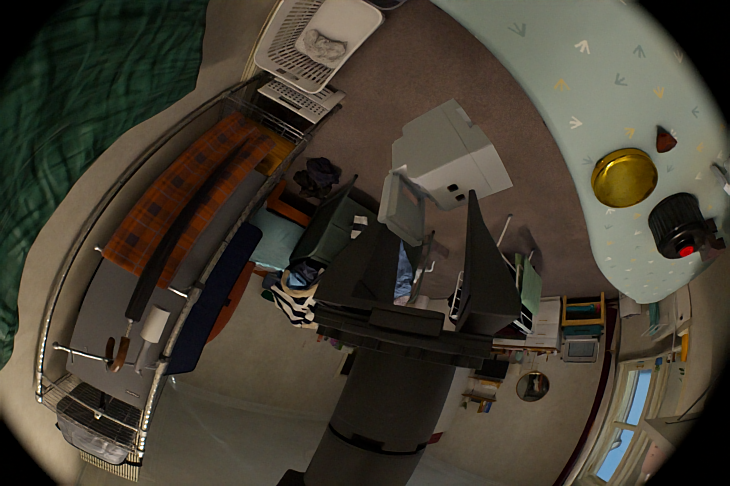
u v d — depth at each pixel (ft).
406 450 0.227
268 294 10.491
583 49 0.168
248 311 10.628
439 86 2.413
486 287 0.265
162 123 1.667
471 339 0.254
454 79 2.222
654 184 0.287
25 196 0.373
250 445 5.513
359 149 4.131
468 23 0.267
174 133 1.848
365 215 5.040
